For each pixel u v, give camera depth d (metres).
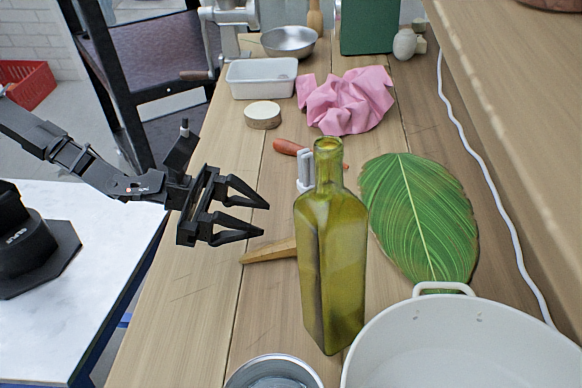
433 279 0.707
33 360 0.826
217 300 0.707
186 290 0.725
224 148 1.014
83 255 1.000
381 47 1.290
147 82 1.743
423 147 0.966
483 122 0.282
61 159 0.685
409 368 0.603
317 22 1.392
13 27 3.117
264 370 0.574
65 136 0.693
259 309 0.689
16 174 2.517
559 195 0.217
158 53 1.932
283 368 0.573
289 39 1.380
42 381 0.798
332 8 2.420
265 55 1.360
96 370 1.630
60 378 0.796
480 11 0.383
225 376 0.618
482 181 0.872
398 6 1.226
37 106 3.060
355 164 0.938
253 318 0.678
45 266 0.973
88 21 1.490
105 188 0.674
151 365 0.637
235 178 0.725
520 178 0.232
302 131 1.044
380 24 1.254
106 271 0.961
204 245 0.795
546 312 0.652
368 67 1.115
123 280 0.939
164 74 1.786
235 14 1.246
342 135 1.013
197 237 0.666
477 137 0.978
